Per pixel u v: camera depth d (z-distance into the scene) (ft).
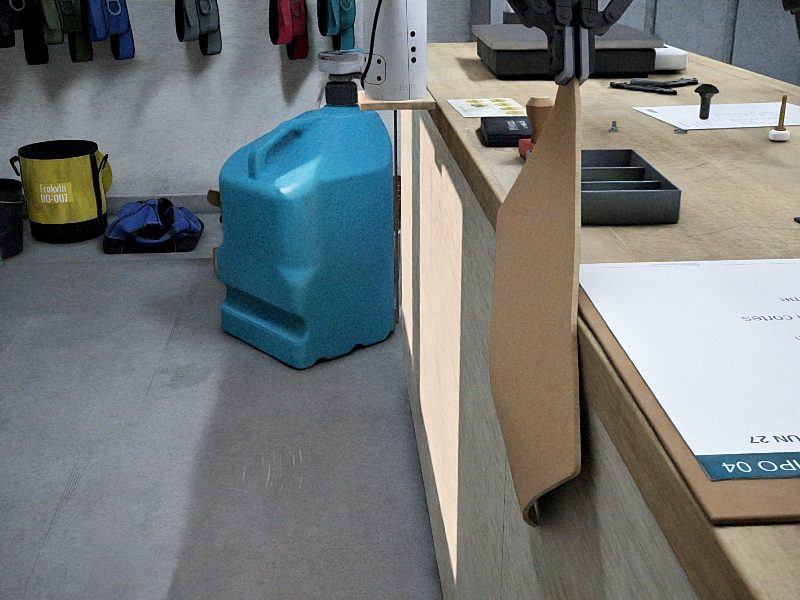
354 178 8.415
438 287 4.910
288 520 6.422
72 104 12.975
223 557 6.042
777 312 1.977
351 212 8.500
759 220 2.674
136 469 7.053
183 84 12.985
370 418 7.779
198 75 12.955
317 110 8.999
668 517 1.460
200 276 11.085
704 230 2.586
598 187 2.787
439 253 4.804
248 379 8.483
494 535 3.277
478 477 3.633
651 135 3.826
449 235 4.335
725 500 1.325
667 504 1.462
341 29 12.267
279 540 6.209
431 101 4.414
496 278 2.734
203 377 8.527
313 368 8.691
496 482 3.193
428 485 5.936
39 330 9.580
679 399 1.608
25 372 8.650
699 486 1.359
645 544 1.599
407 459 7.163
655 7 11.407
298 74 13.049
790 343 1.826
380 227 8.794
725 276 2.188
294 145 8.630
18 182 11.964
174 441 7.443
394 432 7.556
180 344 9.226
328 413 7.865
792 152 3.509
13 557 6.056
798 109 4.342
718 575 1.268
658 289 2.110
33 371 8.669
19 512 6.532
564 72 2.222
